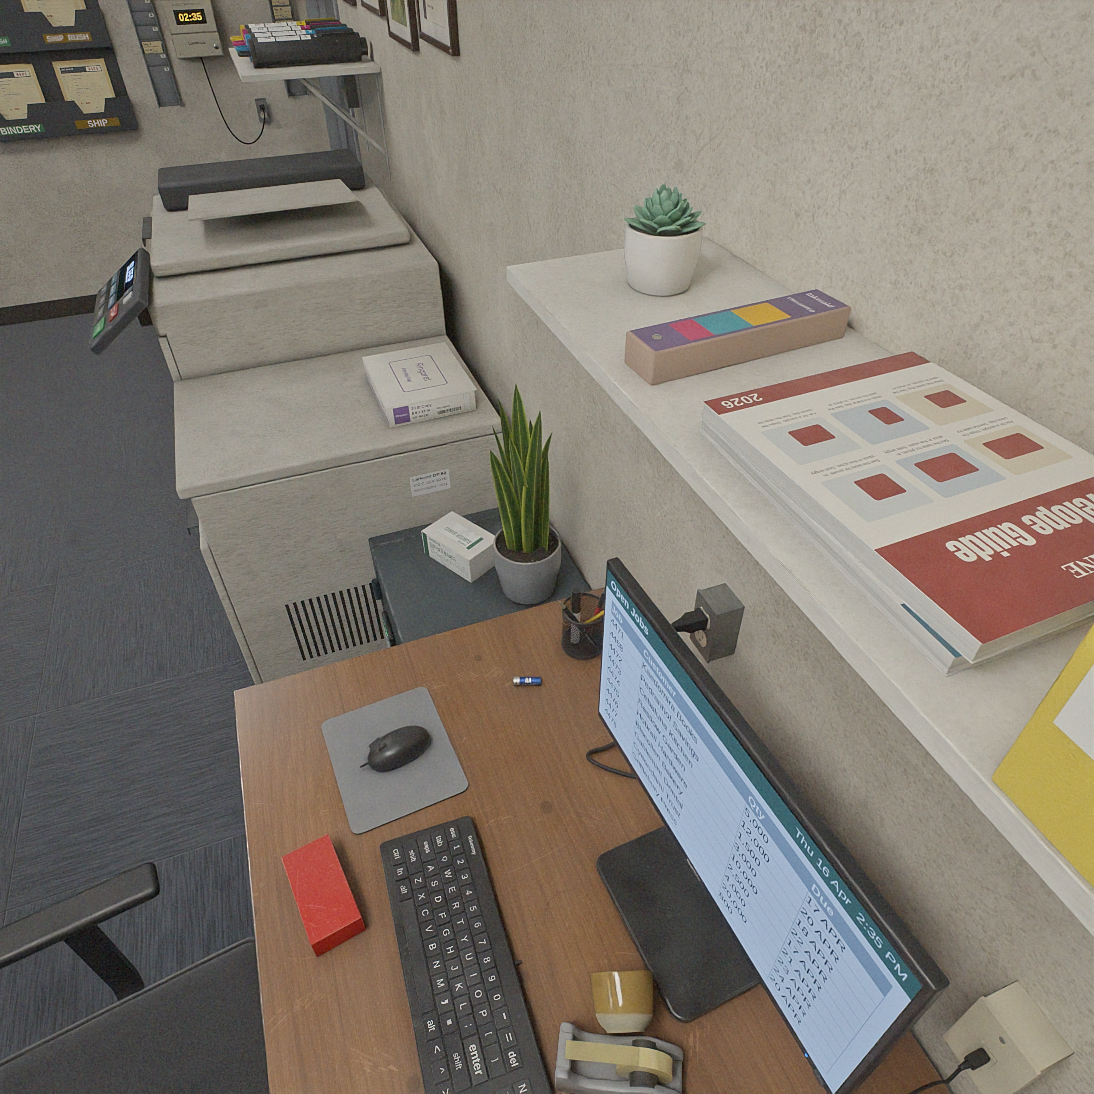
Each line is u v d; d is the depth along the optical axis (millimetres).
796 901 746
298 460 1752
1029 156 553
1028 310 583
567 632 1384
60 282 4248
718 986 977
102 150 3955
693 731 860
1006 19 545
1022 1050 720
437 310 2200
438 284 2156
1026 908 733
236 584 1886
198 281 2026
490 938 1017
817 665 969
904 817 877
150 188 4132
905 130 649
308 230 2192
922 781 832
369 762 1233
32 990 1671
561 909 1067
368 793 1203
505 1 1403
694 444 605
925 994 596
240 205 2163
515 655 1422
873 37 656
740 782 787
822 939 720
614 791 1206
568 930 1045
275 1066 927
